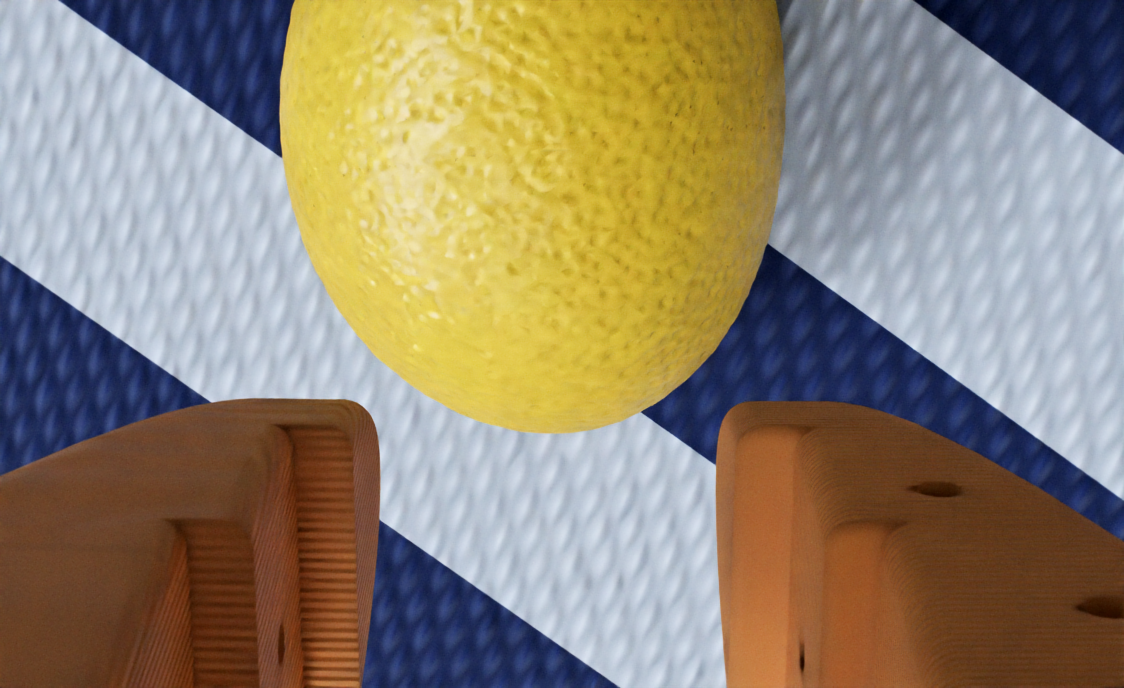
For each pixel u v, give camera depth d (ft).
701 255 0.444
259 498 0.272
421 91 0.424
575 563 0.558
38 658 0.231
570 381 0.451
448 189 0.428
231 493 0.269
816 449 0.285
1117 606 0.243
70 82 0.535
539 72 0.420
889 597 0.255
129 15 0.527
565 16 0.418
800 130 0.508
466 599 0.567
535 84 0.420
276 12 0.520
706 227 0.441
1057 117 0.497
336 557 0.300
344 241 0.446
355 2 0.430
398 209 0.433
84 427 0.569
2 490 0.270
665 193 0.433
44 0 0.529
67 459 0.280
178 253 0.547
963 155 0.504
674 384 0.469
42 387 0.567
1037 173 0.503
